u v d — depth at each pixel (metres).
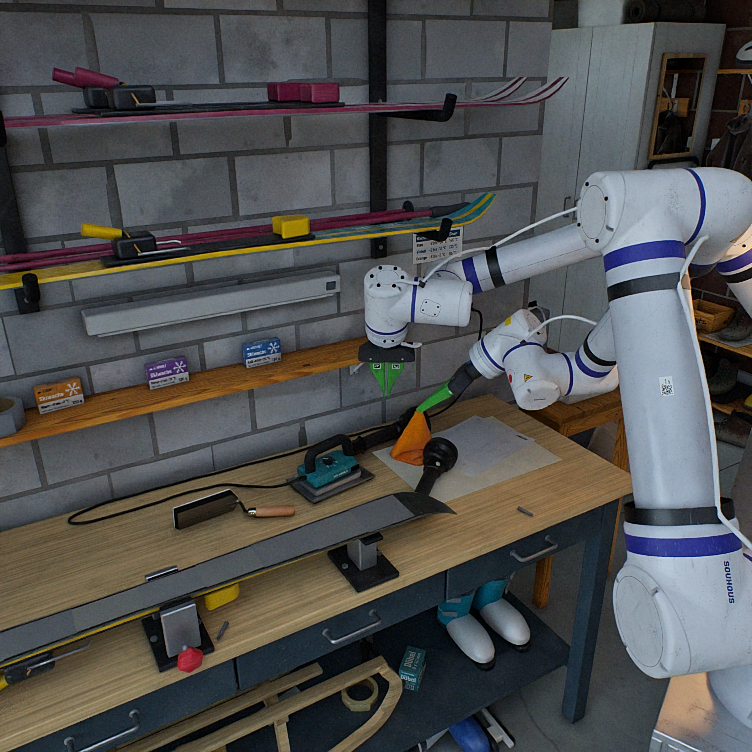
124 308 1.516
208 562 1.290
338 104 1.388
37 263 1.318
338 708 1.878
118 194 1.470
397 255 1.879
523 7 1.805
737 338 3.660
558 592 2.596
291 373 1.688
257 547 1.329
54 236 1.437
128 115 1.204
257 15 1.485
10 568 1.458
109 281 1.523
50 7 1.297
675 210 1.011
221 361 1.727
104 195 1.457
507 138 1.925
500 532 1.549
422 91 1.743
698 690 1.122
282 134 1.602
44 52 1.316
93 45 1.351
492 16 1.770
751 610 0.939
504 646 2.072
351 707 1.864
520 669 1.992
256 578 1.419
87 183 1.432
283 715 1.601
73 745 1.177
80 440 1.617
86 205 1.446
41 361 1.511
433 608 2.222
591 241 1.065
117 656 1.234
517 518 1.596
